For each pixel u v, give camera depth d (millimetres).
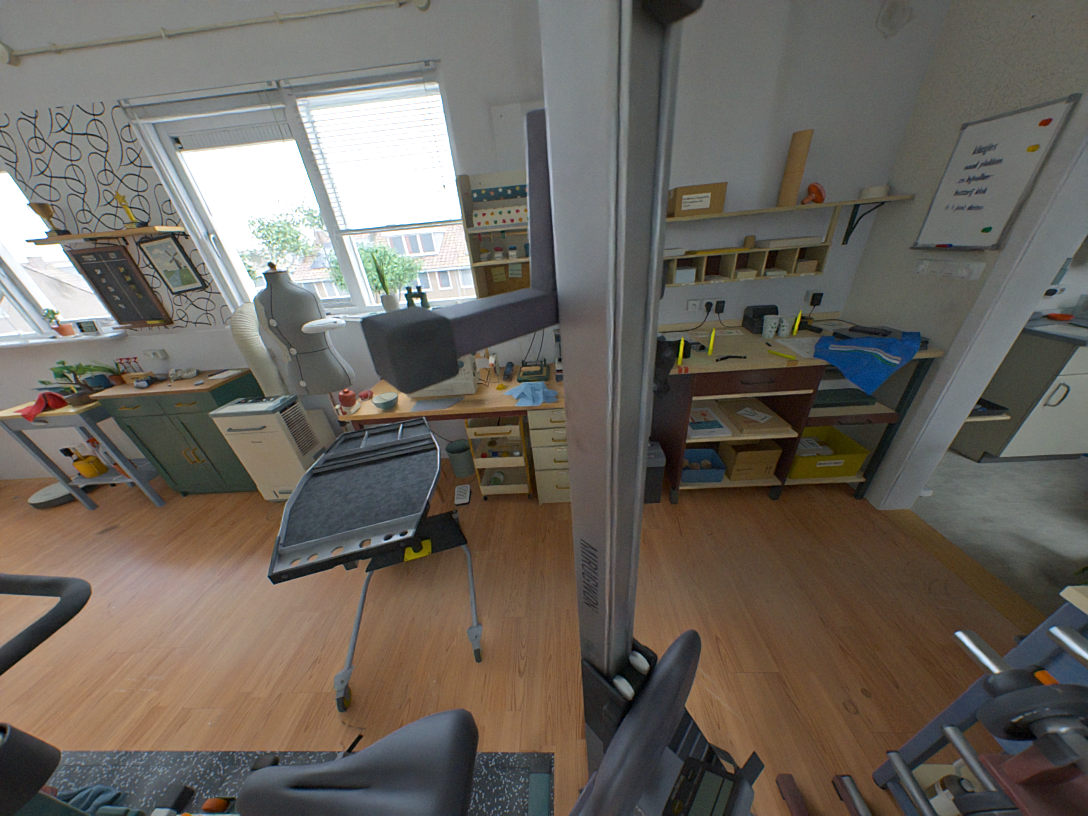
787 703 1149
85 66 1581
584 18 172
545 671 1292
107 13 1493
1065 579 1437
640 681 505
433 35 1495
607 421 278
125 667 1438
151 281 2054
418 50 1520
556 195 225
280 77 1579
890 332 1587
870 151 1635
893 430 1684
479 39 1482
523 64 1517
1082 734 404
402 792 369
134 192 1825
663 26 188
